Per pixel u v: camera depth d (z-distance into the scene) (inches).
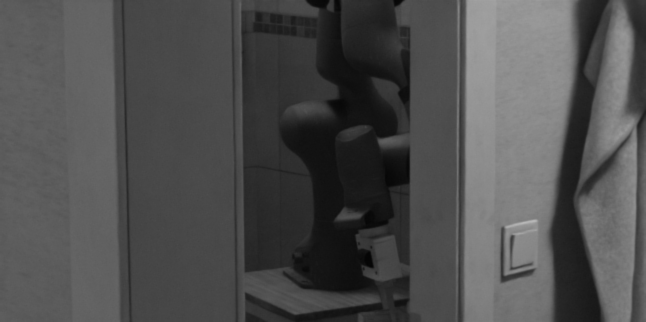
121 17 63.83
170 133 65.87
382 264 140.57
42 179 68.51
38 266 69.37
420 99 117.71
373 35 145.58
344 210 141.95
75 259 66.81
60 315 68.74
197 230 67.24
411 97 118.25
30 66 68.18
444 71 115.95
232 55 67.42
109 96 64.21
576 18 122.30
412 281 120.17
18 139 69.30
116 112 64.17
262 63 225.98
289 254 226.68
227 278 68.49
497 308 120.42
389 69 145.00
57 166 67.73
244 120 226.82
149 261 65.92
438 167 117.31
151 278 66.07
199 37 66.24
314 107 156.01
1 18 69.14
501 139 118.72
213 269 67.98
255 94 227.53
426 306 119.54
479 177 117.02
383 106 157.85
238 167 68.20
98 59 64.40
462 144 115.93
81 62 65.12
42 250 69.06
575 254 125.17
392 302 142.56
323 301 154.39
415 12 117.10
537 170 121.47
